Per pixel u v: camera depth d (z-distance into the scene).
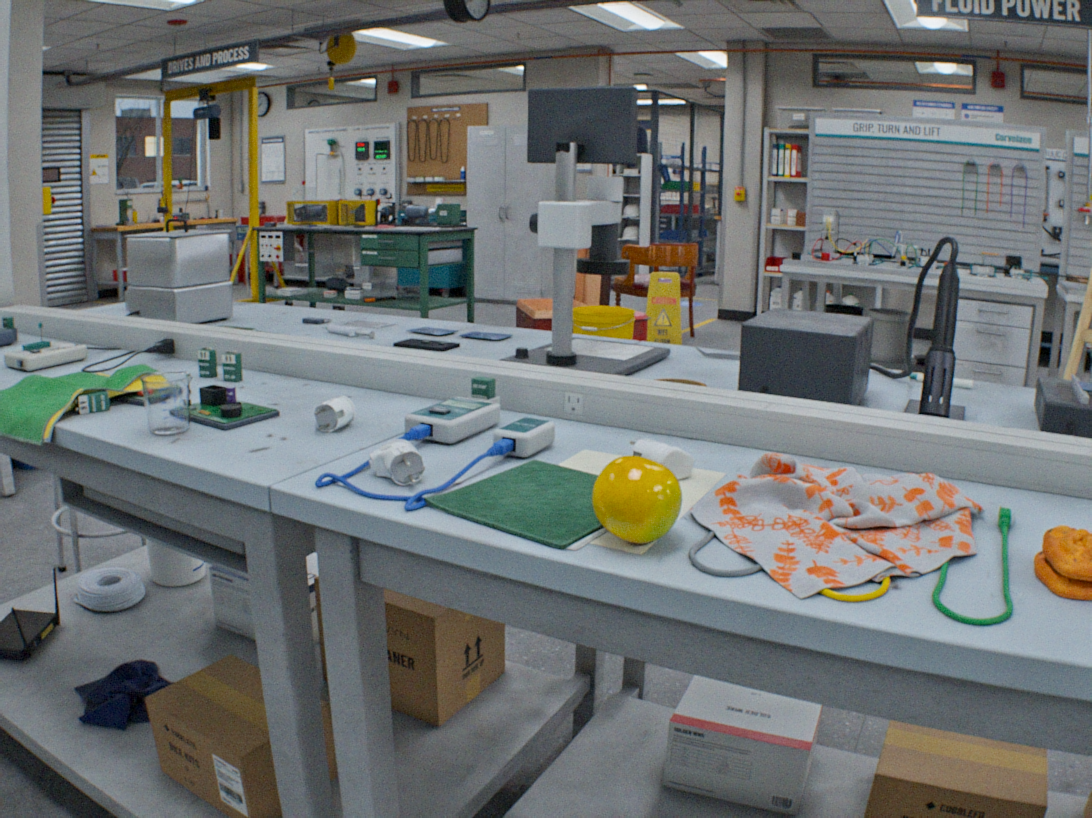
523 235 8.565
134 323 1.546
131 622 1.898
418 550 0.760
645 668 1.722
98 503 1.196
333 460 0.929
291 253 7.564
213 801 1.298
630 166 10.077
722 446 0.997
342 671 0.891
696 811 1.340
